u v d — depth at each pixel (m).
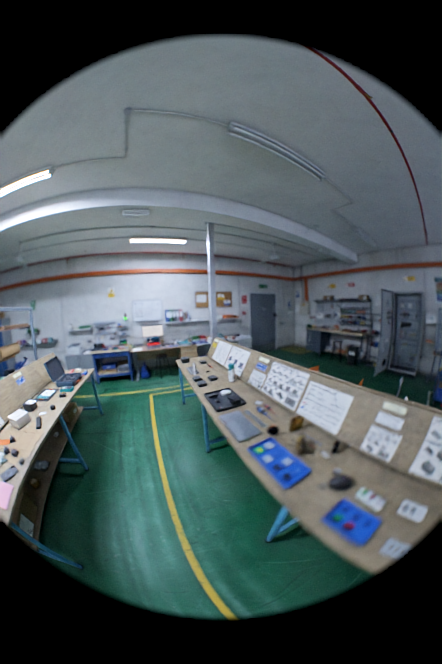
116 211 1.611
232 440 0.920
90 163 0.885
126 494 0.933
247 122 0.750
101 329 3.580
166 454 1.567
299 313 6.158
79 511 0.541
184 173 1.445
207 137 0.938
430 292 2.004
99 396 2.727
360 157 0.800
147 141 0.870
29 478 0.463
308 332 5.226
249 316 5.600
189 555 0.446
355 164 0.932
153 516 0.768
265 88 0.360
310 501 0.423
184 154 1.140
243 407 1.299
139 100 0.387
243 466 1.408
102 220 2.084
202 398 1.471
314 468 0.608
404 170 0.597
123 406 2.507
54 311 3.177
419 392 1.718
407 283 2.584
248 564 0.365
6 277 2.227
